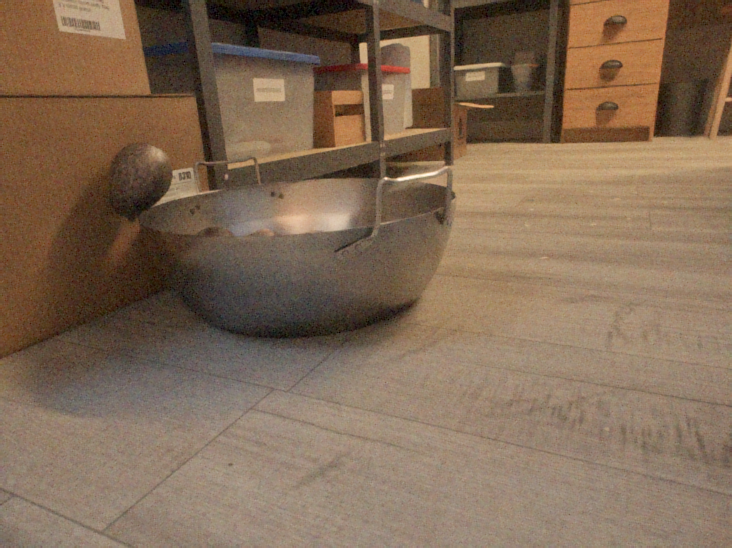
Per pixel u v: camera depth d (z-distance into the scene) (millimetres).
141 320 652
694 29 2843
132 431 420
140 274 718
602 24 2514
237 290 518
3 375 529
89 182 640
